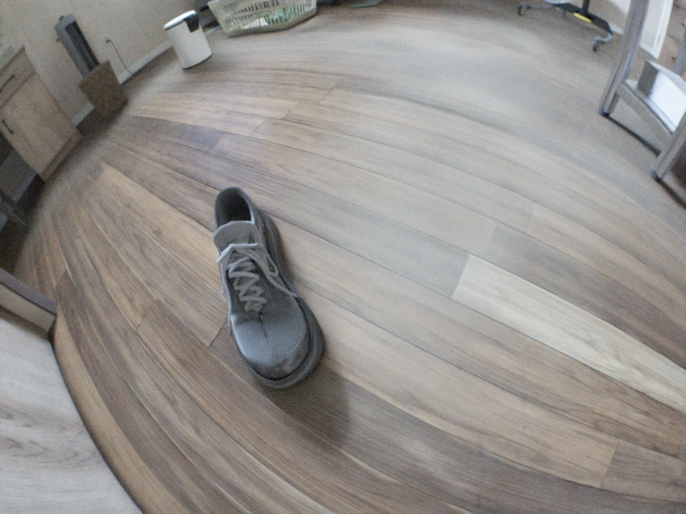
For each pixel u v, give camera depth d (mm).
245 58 978
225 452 321
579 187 443
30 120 713
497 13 1062
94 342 434
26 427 187
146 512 266
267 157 593
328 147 577
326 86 717
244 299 346
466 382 329
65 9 694
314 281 432
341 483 289
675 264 316
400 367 353
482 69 693
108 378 392
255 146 622
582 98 597
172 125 785
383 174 517
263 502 282
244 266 353
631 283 332
